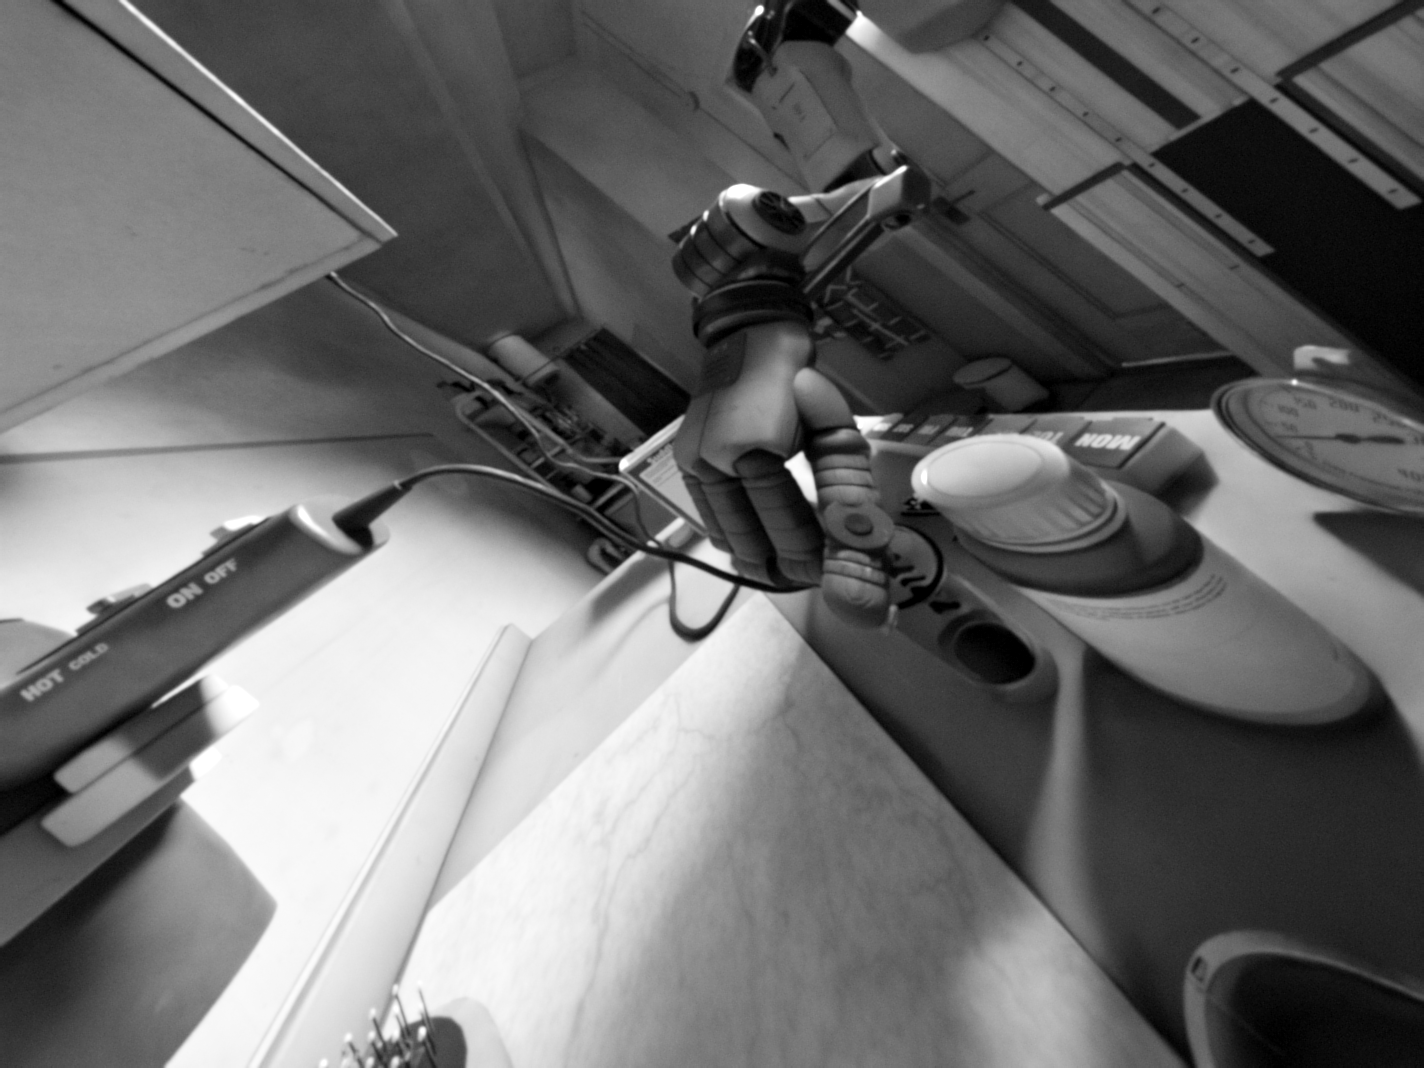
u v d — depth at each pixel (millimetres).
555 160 1530
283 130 1161
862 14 391
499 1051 121
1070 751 110
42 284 172
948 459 123
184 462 358
